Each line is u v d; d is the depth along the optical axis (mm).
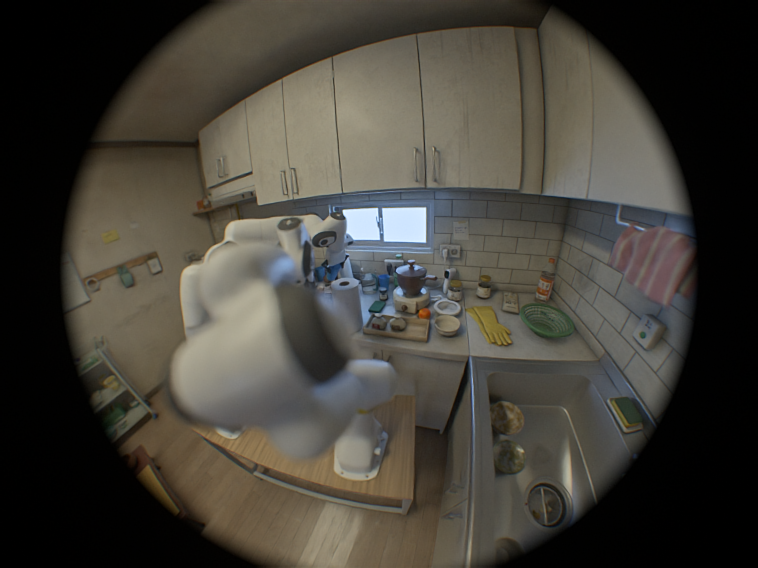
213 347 130
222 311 168
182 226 1497
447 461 799
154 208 1209
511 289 1094
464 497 387
